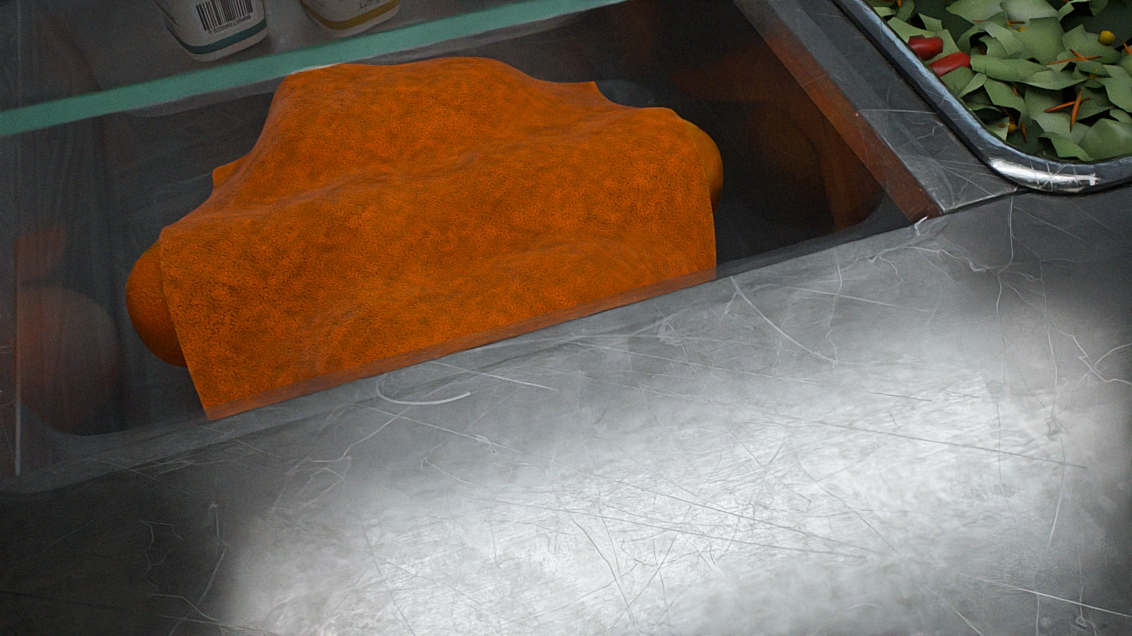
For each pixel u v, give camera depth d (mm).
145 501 283
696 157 440
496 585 264
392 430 295
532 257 406
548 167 435
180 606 263
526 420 296
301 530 275
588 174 434
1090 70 454
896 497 277
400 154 460
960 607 256
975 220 343
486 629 256
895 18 483
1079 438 287
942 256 333
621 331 317
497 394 302
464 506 279
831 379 303
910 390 299
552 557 268
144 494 284
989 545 267
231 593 264
